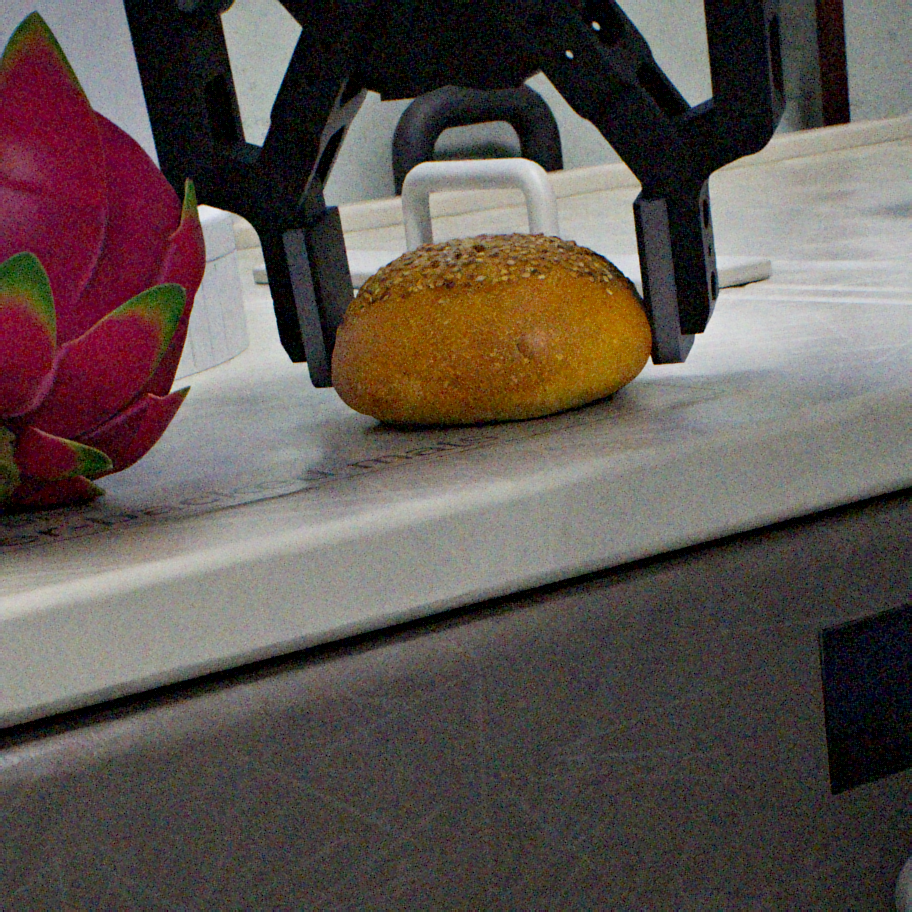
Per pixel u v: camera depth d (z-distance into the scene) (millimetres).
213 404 572
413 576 416
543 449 454
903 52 1387
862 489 473
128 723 389
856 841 482
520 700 428
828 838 477
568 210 1073
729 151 481
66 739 383
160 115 506
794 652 464
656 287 498
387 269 504
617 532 440
